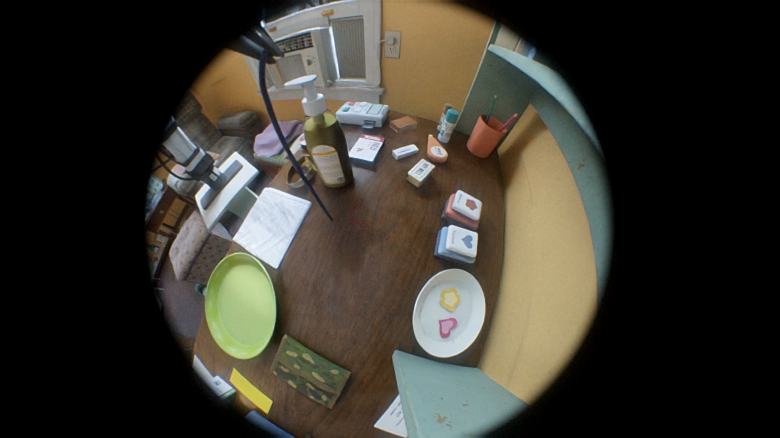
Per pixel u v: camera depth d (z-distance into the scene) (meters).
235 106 0.902
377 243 0.277
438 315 0.223
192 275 0.643
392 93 0.602
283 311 0.225
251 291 0.229
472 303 0.227
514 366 0.138
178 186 0.547
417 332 0.202
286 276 0.250
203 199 0.321
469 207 0.249
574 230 0.130
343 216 0.298
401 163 0.353
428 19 0.265
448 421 0.062
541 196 0.217
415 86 0.534
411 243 0.277
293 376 0.171
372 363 0.196
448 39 0.309
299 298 0.236
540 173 0.227
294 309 0.228
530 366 0.113
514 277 0.237
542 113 0.185
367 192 0.320
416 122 0.395
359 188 0.324
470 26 0.237
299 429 0.129
